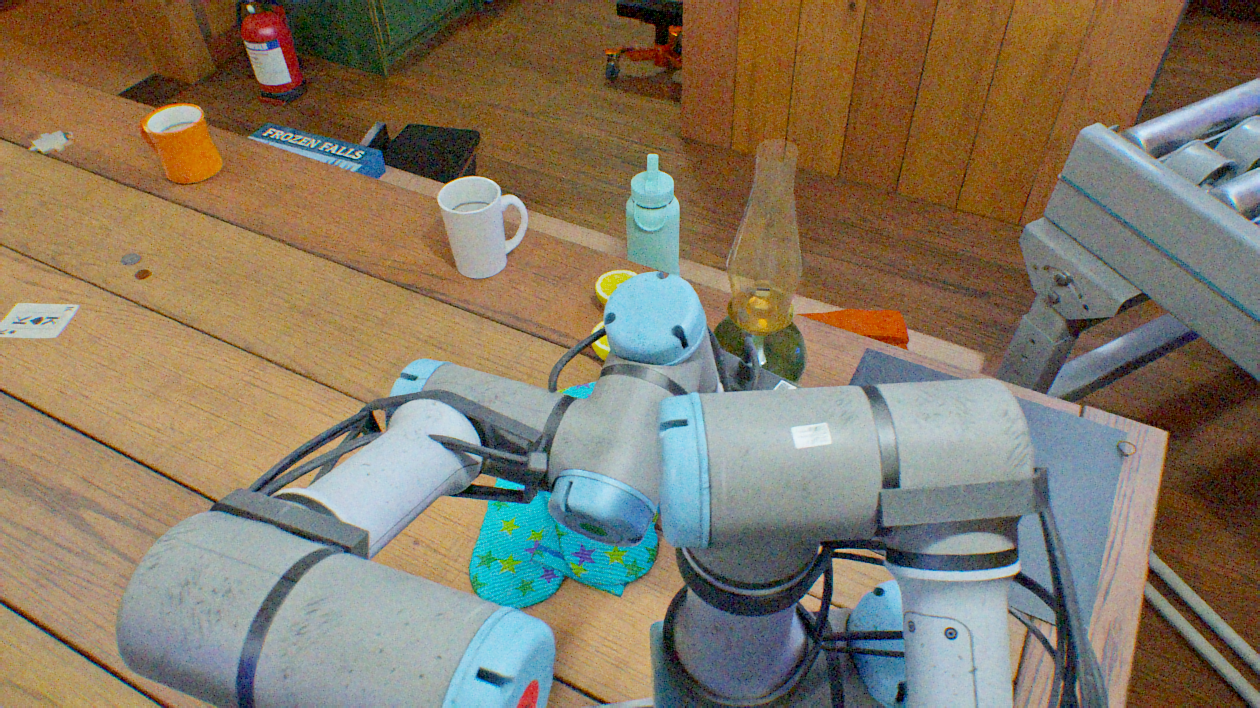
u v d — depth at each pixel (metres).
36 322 1.157
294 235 1.274
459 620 0.353
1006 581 0.422
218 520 0.395
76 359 1.109
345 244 1.257
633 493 0.522
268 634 0.352
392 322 1.143
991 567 0.415
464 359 1.094
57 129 1.488
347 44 3.112
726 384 0.657
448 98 3.023
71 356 1.113
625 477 0.523
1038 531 0.903
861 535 0.427
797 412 0.419
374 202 1.325
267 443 1.008
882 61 2.352
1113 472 0.952
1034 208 2.417
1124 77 2.099
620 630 0.841
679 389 0.559
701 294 1.167
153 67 3.221
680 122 2.884
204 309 1.169
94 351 1.118
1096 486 0.940
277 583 0.364
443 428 0.524
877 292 2.296
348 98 3.037
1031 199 2.404
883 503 0.407
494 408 0.552
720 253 2.419
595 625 0.845
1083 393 1.779
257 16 2.861
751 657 0.521
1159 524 1.795
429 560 0.898
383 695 0.336
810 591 0.866
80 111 1.527
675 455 0.409
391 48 3.073
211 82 3.135
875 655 0.564
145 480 0.977
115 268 1.232
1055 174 2.328
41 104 1.546
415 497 0.486
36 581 0.892
